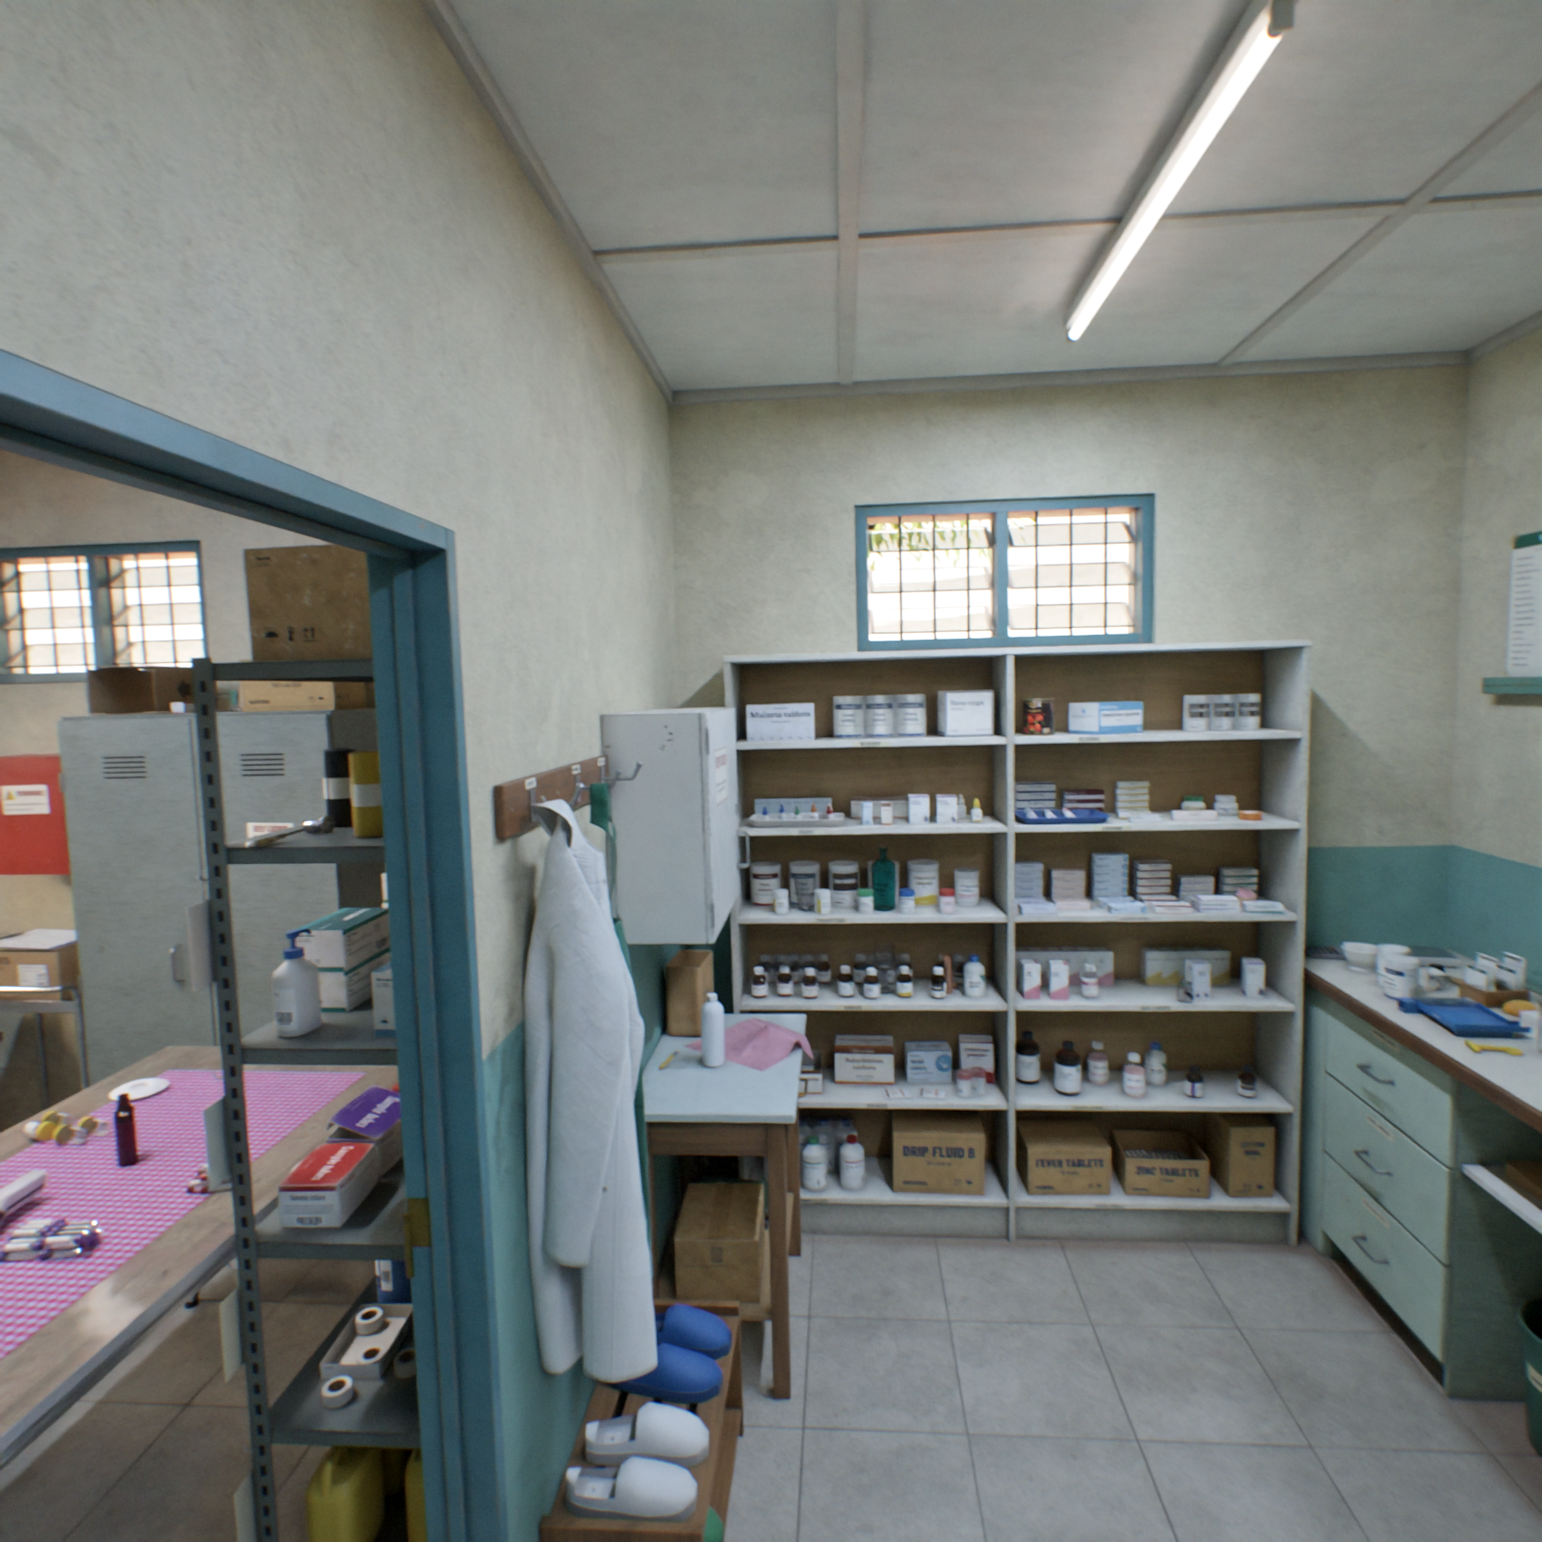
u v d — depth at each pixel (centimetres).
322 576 158.4
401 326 121.8
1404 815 305.9
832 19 139.7
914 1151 303.5
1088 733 291.5
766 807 315.1
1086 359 290.2
